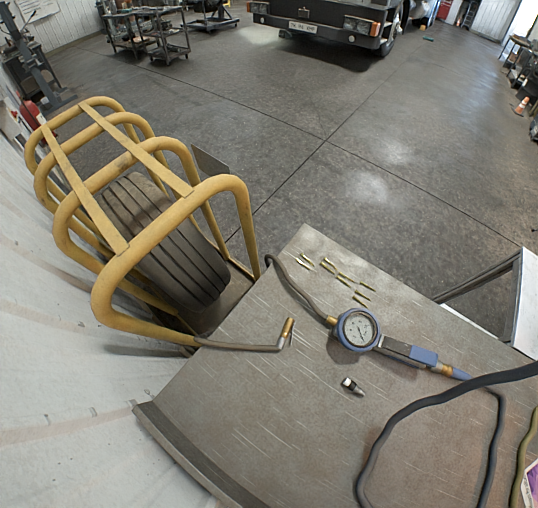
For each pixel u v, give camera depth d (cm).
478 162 209.7
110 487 14.8
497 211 169.0
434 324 41.7
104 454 18.9
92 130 64.0
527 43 436.9
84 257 54.9
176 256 74.5
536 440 23.0
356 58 374.9
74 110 73.6
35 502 7.2
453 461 24.6
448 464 24.4
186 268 76.5
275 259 49.8
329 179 186.1
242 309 44.3
